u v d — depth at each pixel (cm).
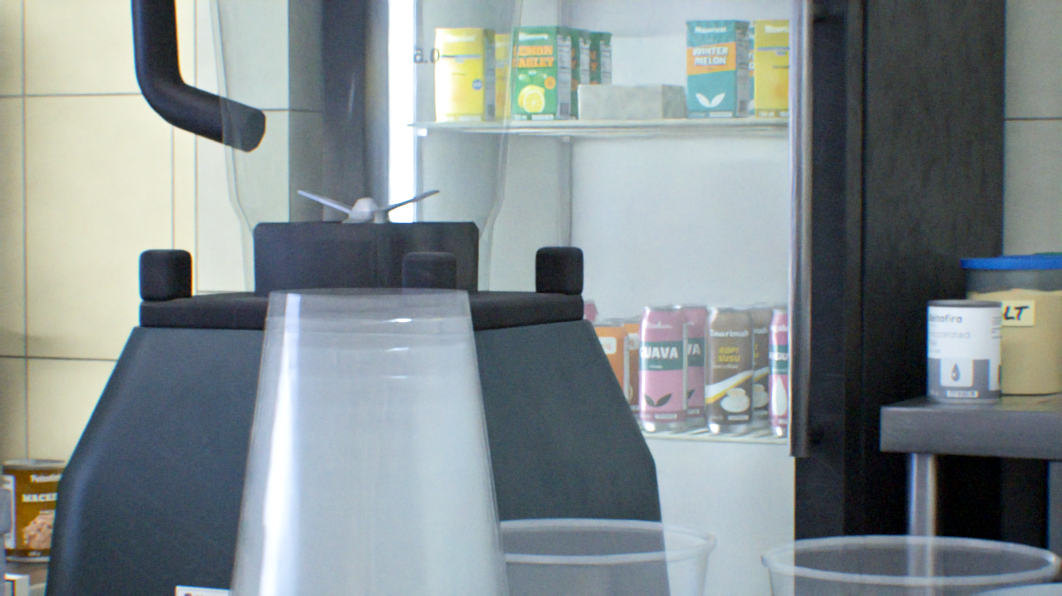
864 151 256.9
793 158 247.4
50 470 279.9
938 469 249.4
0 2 290.5
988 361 251.2
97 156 285.7
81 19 285.8
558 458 102.5
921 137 274.0
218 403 100.1
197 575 98.8
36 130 289.1
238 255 278.4
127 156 284.0
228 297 104.6
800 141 247.0
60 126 287.7
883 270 262.7
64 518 102.0
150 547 99.8
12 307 291.6
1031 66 305.7
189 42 279.9
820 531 254.2
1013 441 243.4
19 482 279.2
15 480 279.4
